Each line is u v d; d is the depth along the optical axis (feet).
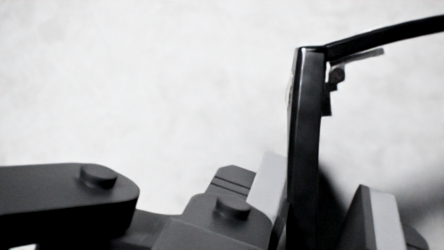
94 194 0.323
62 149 0.549
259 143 0.539
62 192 0.314
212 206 0.352
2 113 0.550
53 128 0.548
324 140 0.536
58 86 0.546
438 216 0.535
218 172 0.454
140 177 0.547
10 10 0.544
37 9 0.543
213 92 0.539
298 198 0.399
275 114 0.537
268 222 0.355
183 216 0.330
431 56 0.527
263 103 0.537
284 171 0.451
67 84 0.545
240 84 0.537
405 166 0.534
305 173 0.398
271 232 0.377
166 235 0.265
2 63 0.547
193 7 0.536
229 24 0.535
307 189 0.398
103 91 0.544
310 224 0.398
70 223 0.307
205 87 0.539
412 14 0.526
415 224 0.537
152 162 0.545
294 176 0.399
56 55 0.544
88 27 0.541
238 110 0.539
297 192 0.399
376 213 0.429
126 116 0.544
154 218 0.361
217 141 0.541
